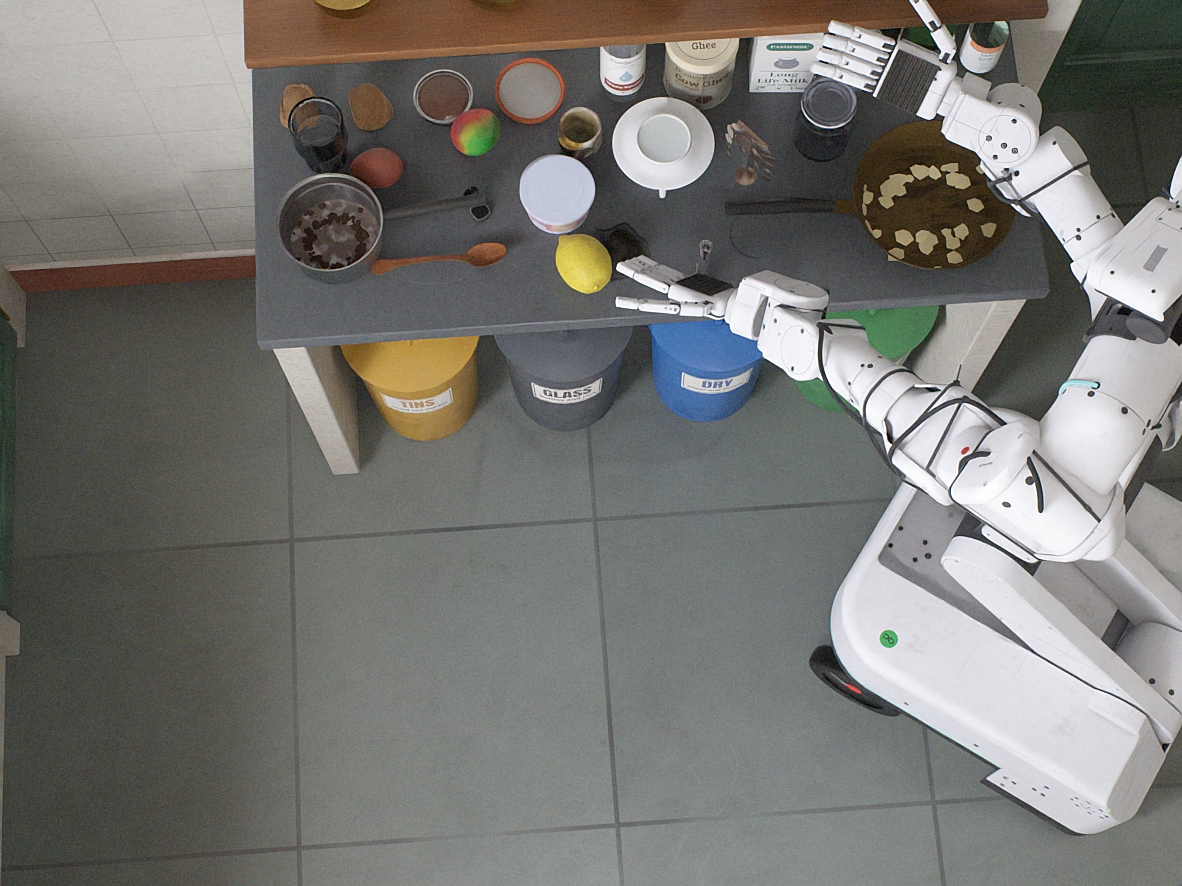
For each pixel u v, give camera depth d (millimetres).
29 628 3407
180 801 3315
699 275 2658
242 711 3362
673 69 2749
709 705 3365
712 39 2482
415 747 3343
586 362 3163
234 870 3280
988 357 3108
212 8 2683
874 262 2755
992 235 2761
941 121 2771
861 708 3364
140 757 3338
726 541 3454
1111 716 2960
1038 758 2963
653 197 2785
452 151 2807
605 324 2748
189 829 3301
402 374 3156
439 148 2809
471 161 2803
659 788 3322
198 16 2701
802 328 2477
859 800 3316
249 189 3260
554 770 3331
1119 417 1980
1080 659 2918
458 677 3380
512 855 3288
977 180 2789
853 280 2746
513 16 2469
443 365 3162
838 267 2752
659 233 2768
